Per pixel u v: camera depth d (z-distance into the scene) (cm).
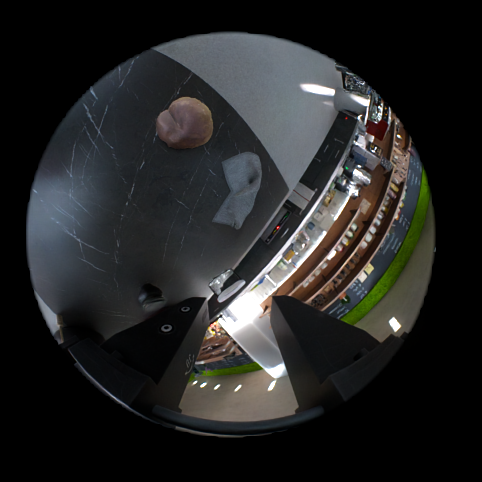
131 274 17.9
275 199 35.9
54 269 5.2
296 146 24.6
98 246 10.8
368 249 105.1
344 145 83.9
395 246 74.6
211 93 8.1
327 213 149.0
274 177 27.8
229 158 16.7
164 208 15.6
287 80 9.2
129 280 18.2
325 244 149.4
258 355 149.2
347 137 78.6
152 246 18.0
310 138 25.7
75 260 8.4
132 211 12.4
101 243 11.1
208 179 17.2
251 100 11.0
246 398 93.7
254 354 153.8
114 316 19.9
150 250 18.2
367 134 82.1
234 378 194.1
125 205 11.3
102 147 5.7
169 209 16.2
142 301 19.1
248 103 11.2
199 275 36.0
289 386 80.7
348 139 78.5
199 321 6.3
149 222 15.2
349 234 112.4
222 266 43.0
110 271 14.1
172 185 14.2
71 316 8.5
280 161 25.0
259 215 35.8
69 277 7.9
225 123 12.2
